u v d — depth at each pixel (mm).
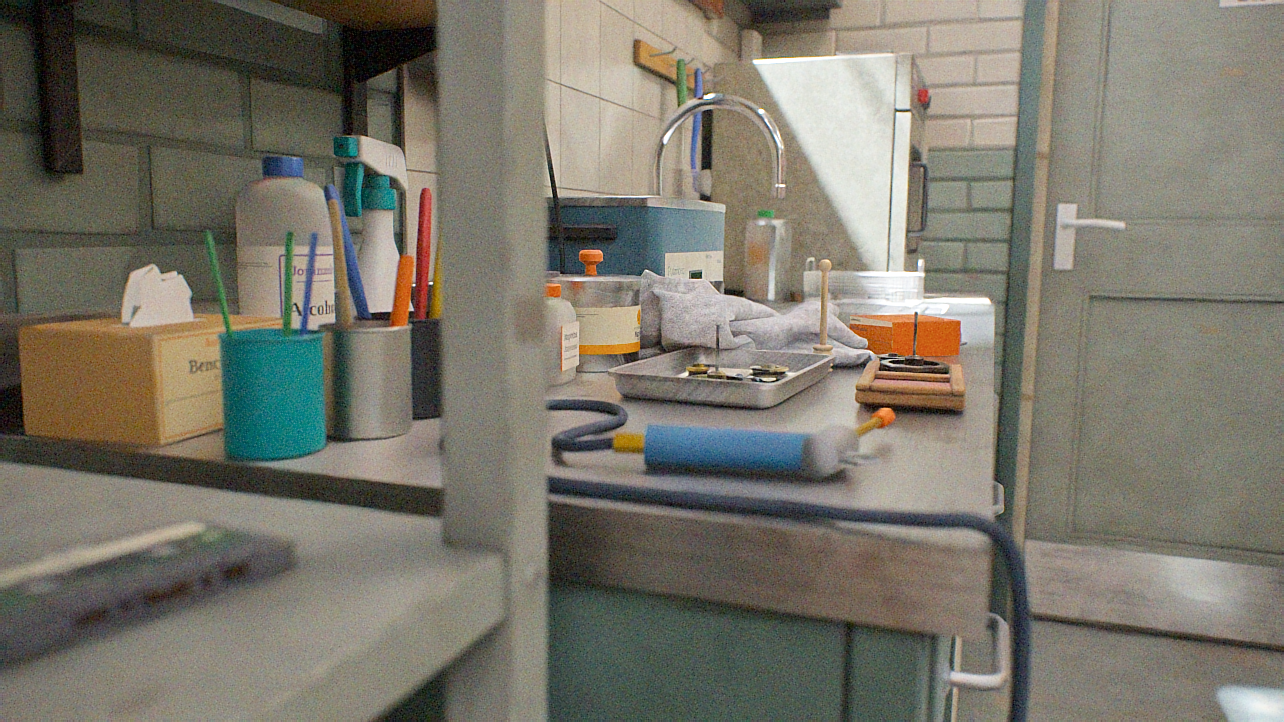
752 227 1857
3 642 267
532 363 378
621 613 488
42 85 648
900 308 1813
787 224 1903
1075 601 2452
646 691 488
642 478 526
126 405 590
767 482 521
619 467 550
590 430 632
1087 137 2322
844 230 1996
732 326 953
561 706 506
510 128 352
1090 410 2400
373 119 1008
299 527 400
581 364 922
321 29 924
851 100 1961
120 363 587
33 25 651
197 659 276
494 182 355
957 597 417
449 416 374
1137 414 2365
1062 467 2427
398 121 1049
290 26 883
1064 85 2326
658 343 1035
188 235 788
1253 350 2263
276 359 549
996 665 609
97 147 701
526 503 380
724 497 465
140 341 581
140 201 742
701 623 473
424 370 682
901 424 687
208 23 792
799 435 533
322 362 579
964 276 2376
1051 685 2125
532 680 394
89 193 696
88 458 589
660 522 461
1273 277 2222
